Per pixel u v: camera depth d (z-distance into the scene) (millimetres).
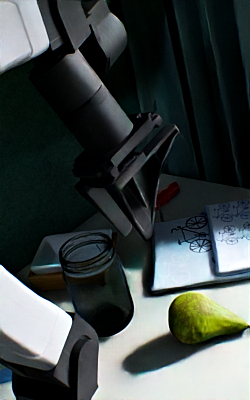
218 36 942
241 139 1047
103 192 649
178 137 1142
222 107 1051
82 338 581
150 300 810
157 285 813
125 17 1025
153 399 659
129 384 687
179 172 1198
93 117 583
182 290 812
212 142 1065
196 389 656
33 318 524
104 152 602
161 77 1105
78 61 569
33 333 524
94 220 1040
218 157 1088
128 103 1081
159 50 1065
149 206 625
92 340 579
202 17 978
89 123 585
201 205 995
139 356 722
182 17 946
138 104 1101
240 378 654
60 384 566
